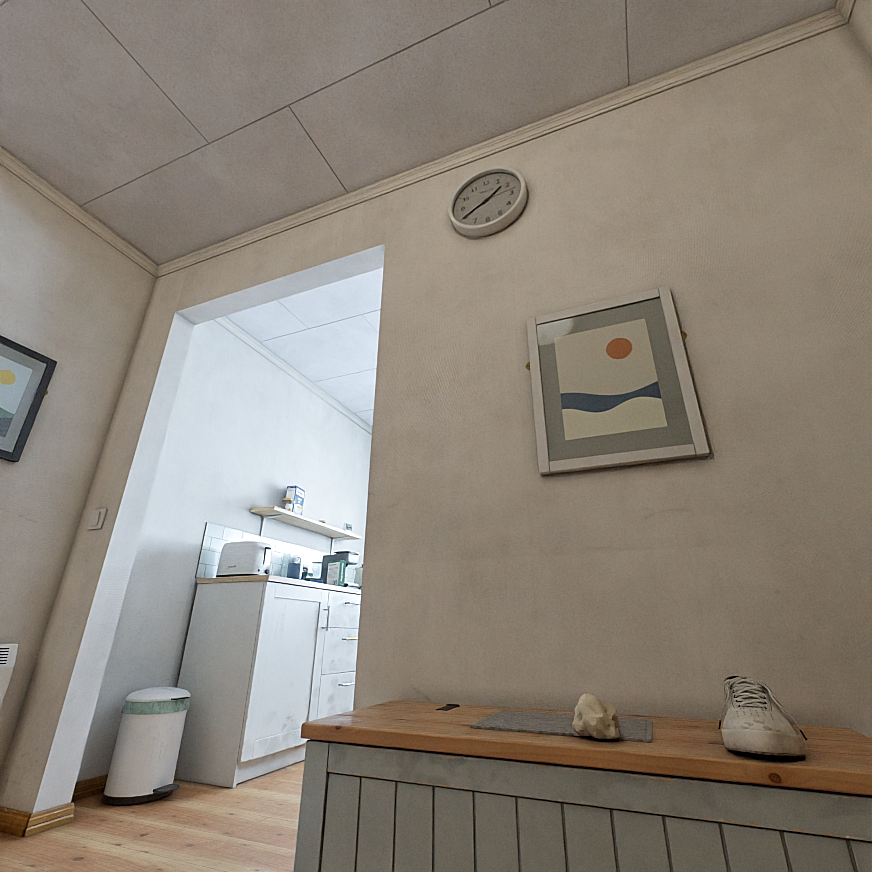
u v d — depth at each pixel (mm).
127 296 2390
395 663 1274
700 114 1574
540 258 1605
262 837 1520
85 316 2179
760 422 1153
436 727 860
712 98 1580
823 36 1503
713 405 1210
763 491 1096
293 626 2473
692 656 1030
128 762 1849
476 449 1424
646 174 1566
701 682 1007
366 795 818
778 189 1365
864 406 1082
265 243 2286
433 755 797
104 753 1982
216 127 1855
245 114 1808
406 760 811
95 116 1819
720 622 1034
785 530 1051
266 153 1955
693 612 1059
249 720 2109
